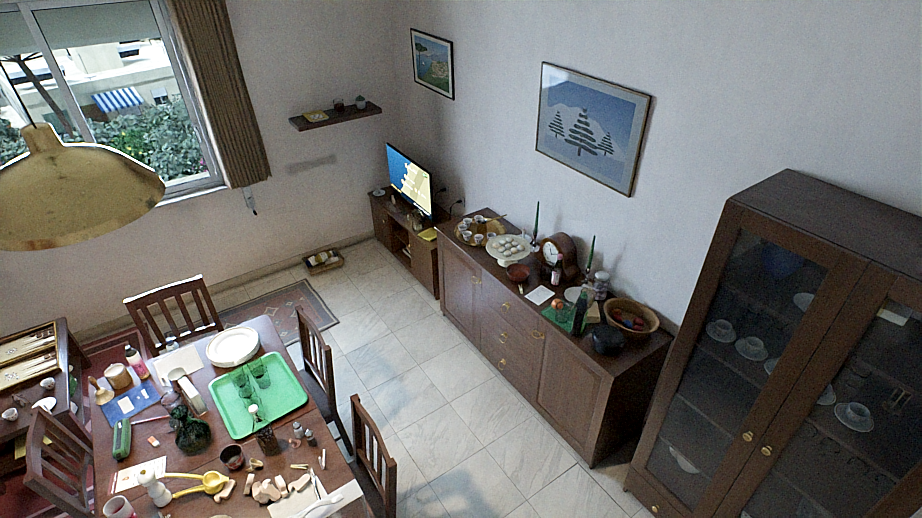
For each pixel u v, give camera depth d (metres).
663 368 2.693
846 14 1.499
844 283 1.389
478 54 3.089
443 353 3.575
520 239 3.062
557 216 2.998
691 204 2.189
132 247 3.573
